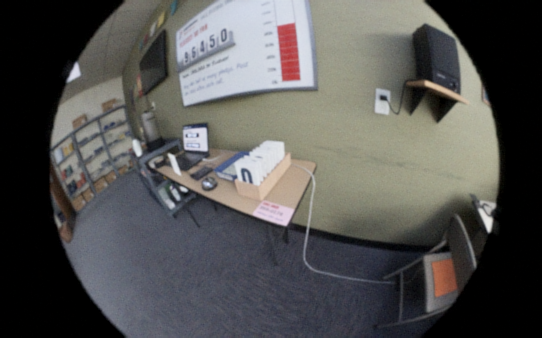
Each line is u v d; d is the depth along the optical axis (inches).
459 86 5.53
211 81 32.78
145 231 46.09
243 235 48.08
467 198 12.91
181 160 36.97
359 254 35.77
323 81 22.94
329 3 12.97
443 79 7.25
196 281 31.27
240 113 34.82
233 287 30.98
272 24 19.44
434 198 20.17
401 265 26.91
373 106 20.85
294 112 28.79
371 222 32.59
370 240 35.44
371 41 14.53
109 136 81.65
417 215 24.40
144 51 39.37
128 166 109.86
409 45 10.78
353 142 26.11
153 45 31.29
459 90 5.85
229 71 29.20
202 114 41.19
